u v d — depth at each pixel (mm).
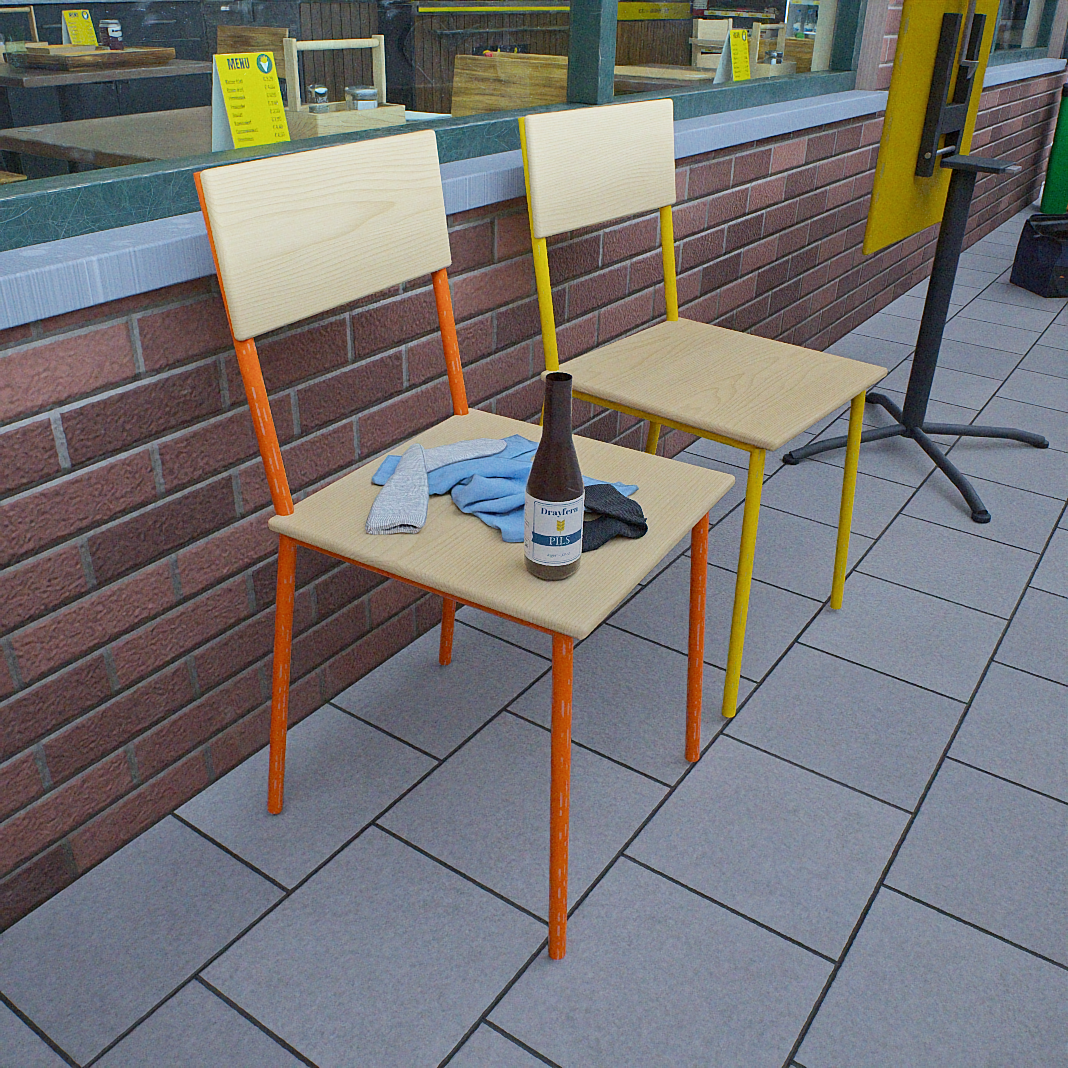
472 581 1009
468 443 1281
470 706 1577
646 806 1395
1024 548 2064
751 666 1686
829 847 1335
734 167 2218
